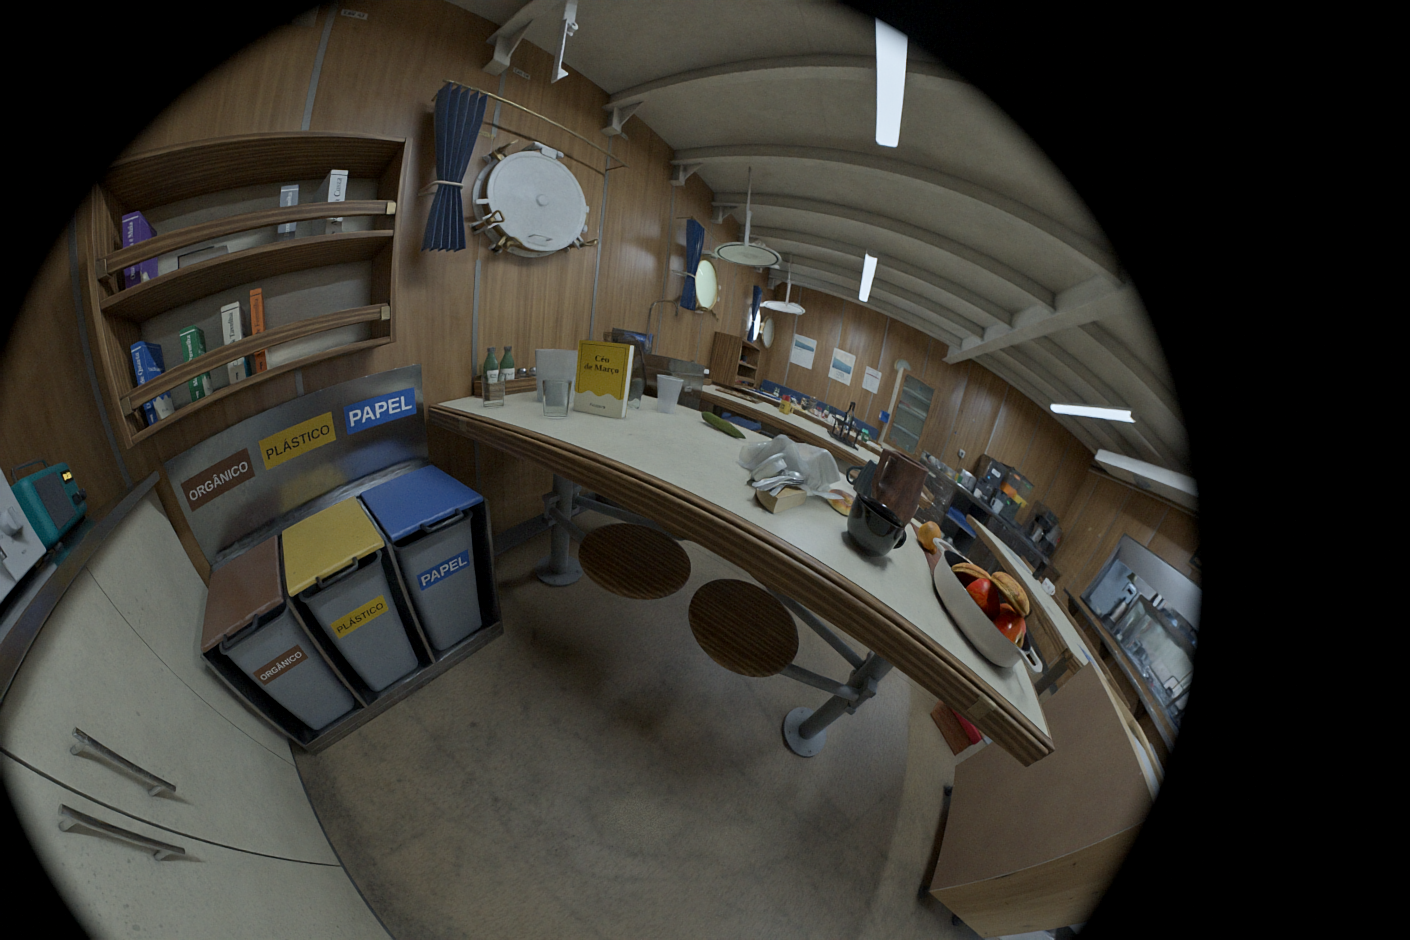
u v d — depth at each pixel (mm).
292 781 461
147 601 197
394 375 748
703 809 697
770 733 882
